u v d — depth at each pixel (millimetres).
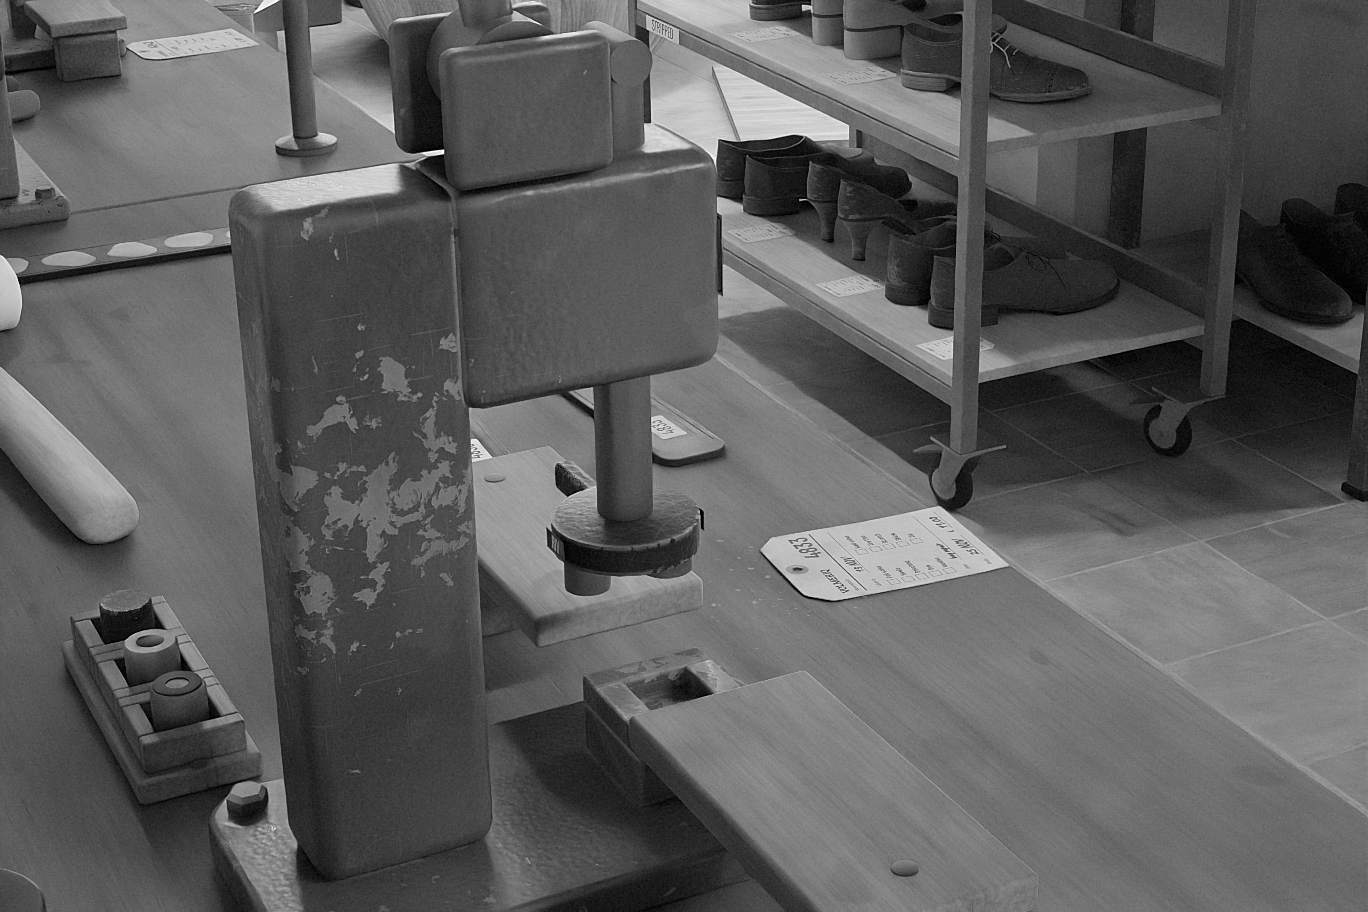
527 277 684
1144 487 3131
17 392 1092
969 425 2971
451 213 669
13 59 1723
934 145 2898
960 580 956
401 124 692
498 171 663
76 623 887
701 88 5010
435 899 728
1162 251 3453
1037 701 866
